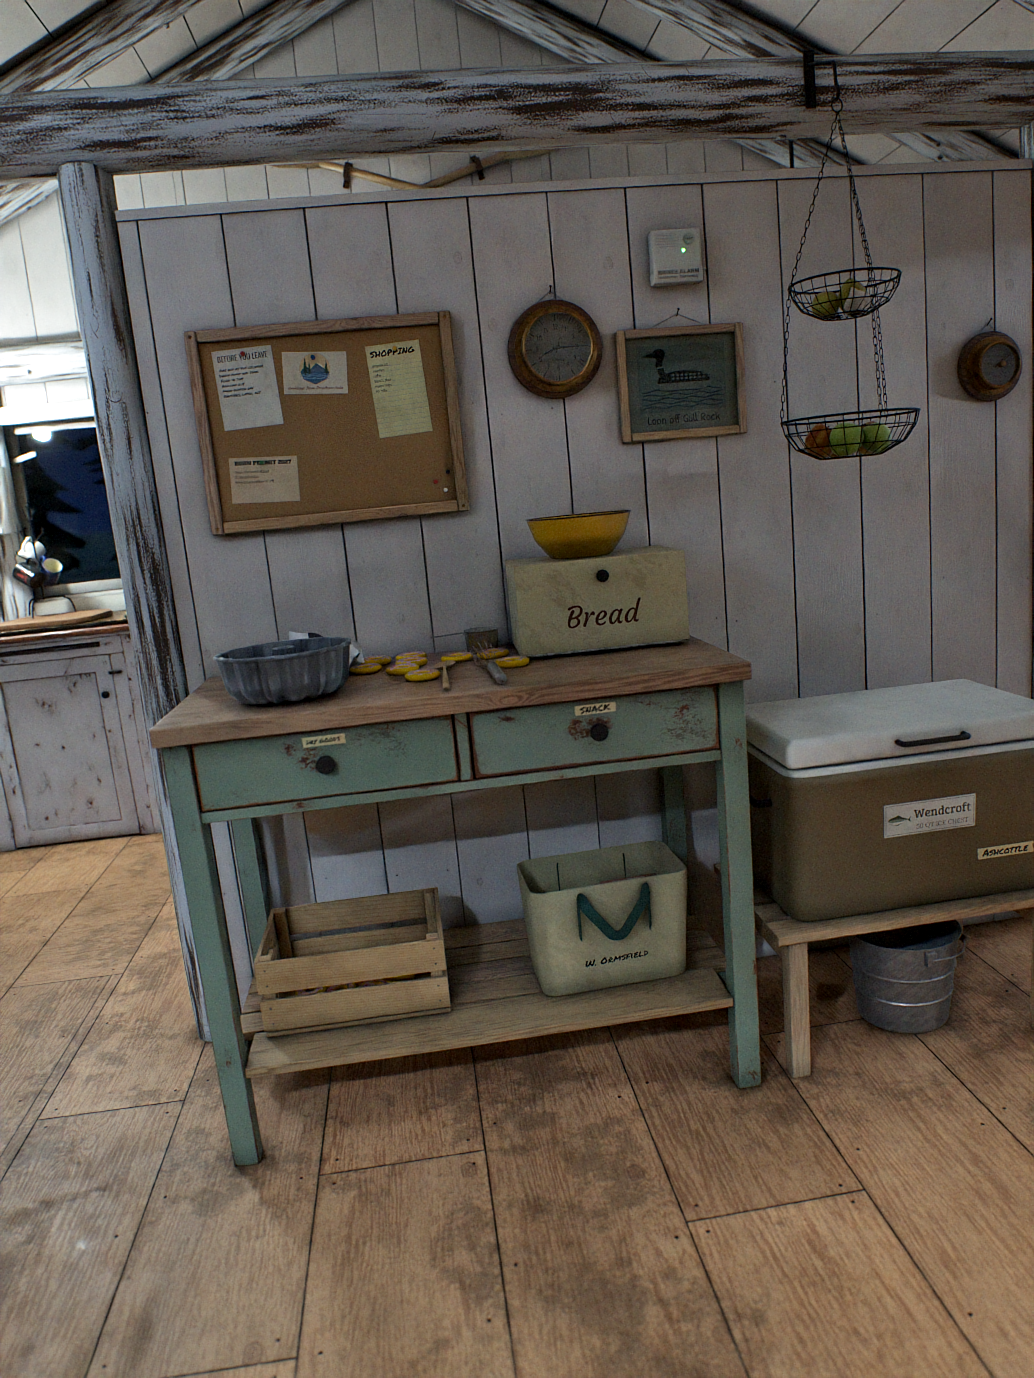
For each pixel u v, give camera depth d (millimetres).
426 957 1958
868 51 3535
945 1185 1658
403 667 2013
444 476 2197
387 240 2101
